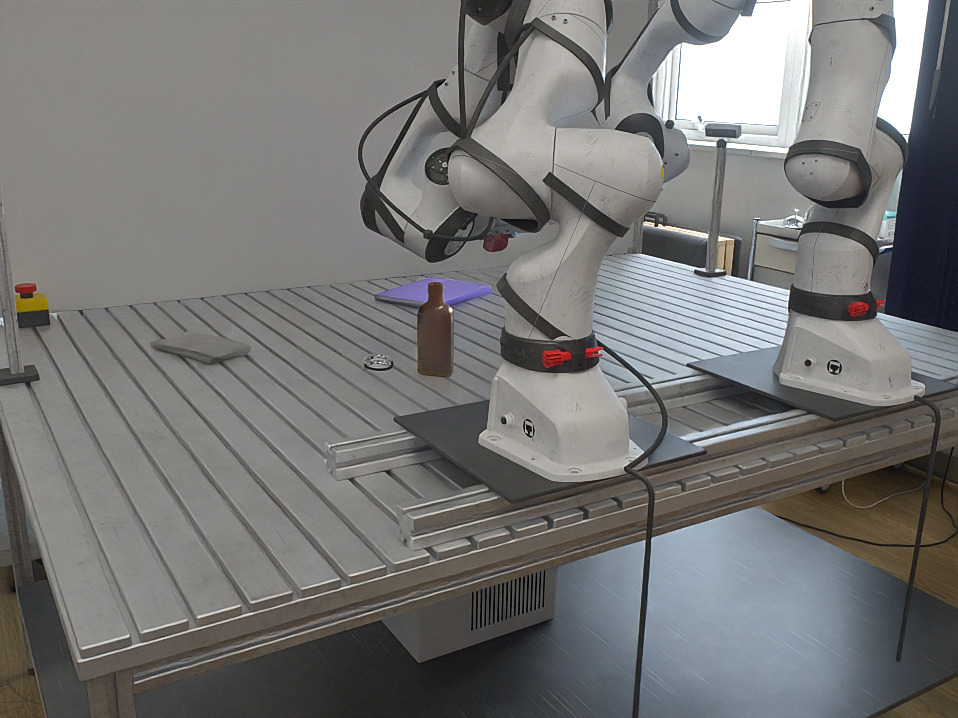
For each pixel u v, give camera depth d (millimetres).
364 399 1471
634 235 2726
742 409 1452
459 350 1754
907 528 2856
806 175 1302
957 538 2798
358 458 1180
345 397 1479
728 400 1492
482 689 1711
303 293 2177
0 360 1641
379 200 1500
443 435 1203
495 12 1239
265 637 942
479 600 1822
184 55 1971
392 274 2357
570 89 1121
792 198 3581
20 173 1869
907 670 1785
